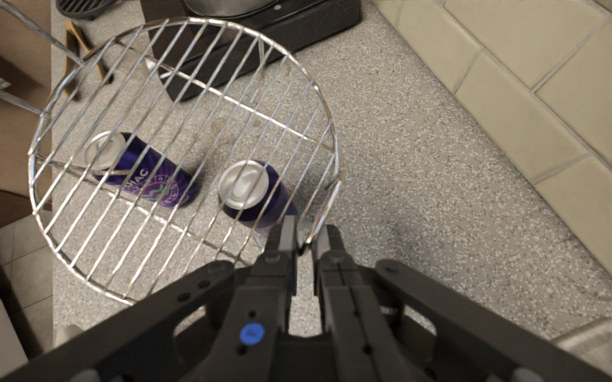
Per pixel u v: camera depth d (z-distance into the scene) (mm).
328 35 407
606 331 232
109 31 514
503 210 285
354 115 358
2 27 706
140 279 319
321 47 413
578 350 230
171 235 334
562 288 251
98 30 521
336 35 418
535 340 56
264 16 363
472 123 327
